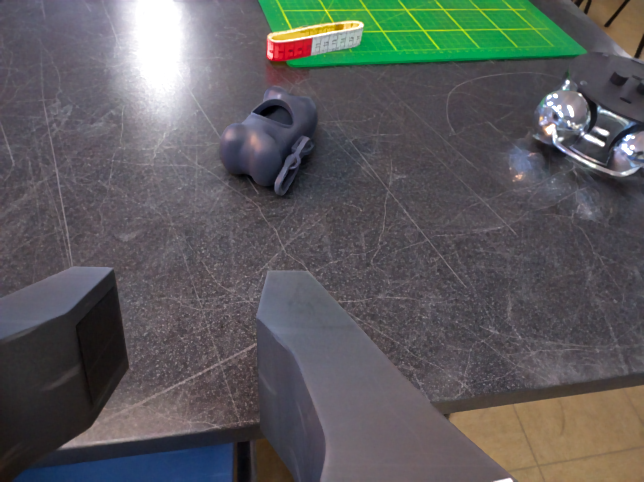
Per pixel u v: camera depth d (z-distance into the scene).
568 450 1.003
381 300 0.287
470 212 0.346
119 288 0.270
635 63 0.424
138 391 0.234
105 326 0.095
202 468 0.476
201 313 0.266
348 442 0.054
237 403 0.237
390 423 0.057
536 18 0.578
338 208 0.331
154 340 0.252
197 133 0.364
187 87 0.400
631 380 0.284
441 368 0.263
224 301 0.273
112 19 0.456
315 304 0.085
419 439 0.054
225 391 0.240
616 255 0.337
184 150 0.350
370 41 0.486
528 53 0.514
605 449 1.014
